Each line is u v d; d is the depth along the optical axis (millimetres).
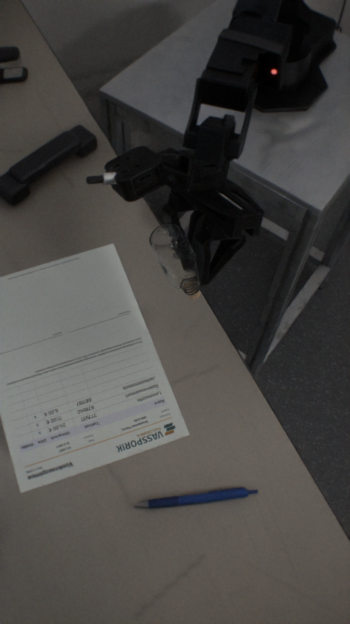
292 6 868
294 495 634
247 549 605
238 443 664
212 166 554
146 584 586
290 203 939
